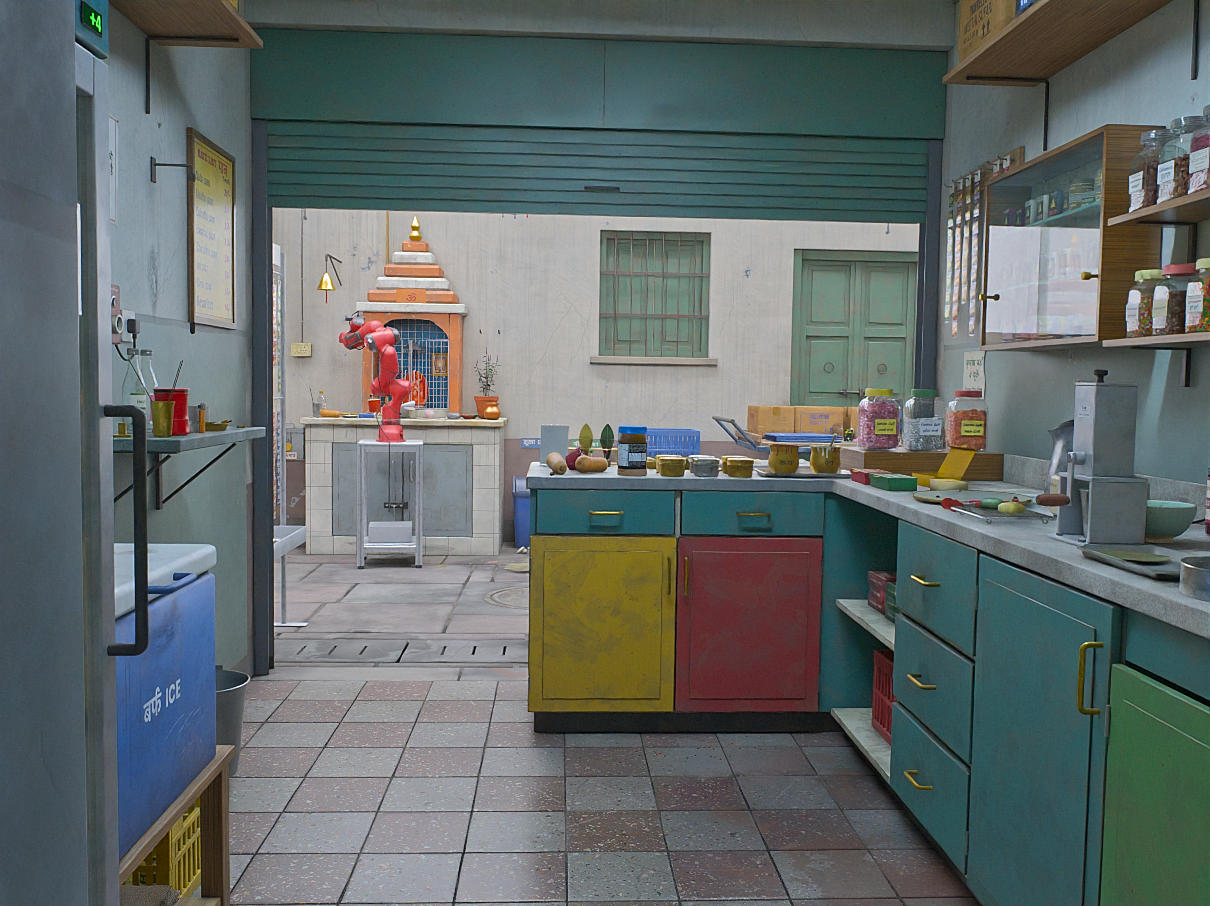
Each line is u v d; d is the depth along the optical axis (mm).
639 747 3351
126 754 1636
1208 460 2410
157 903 1996
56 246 665
